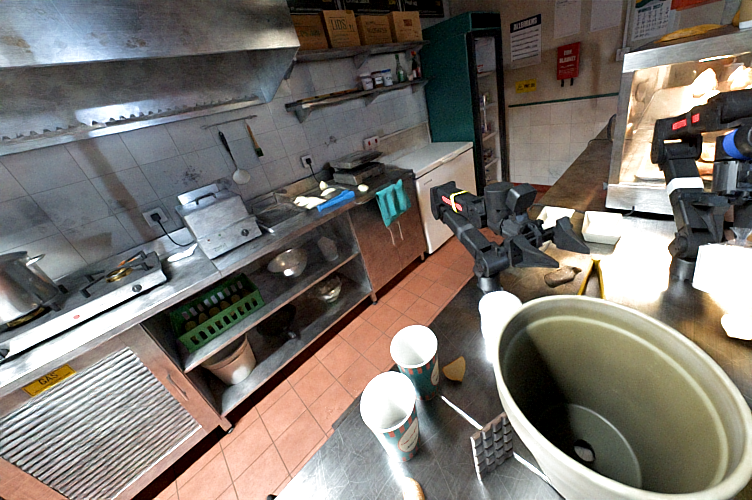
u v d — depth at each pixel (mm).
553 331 452
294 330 1855
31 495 970
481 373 566
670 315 593
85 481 1068
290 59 1417
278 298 1621
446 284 2169
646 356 384
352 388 1555
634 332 395
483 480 419
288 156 2043
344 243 2022
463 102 2713
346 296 2061
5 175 1182
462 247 2582
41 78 1186
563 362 462
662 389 367
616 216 910
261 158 1910
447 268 2347
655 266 724
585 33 2382
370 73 2231
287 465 1282
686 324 568
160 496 1276
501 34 2745
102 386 1064
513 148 3270
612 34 2271
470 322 686
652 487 351
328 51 1871
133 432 1151
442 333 674
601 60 2388
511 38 2781
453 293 2064
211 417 1362
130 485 1170
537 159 3134
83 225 1366
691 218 629
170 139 1550
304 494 448
